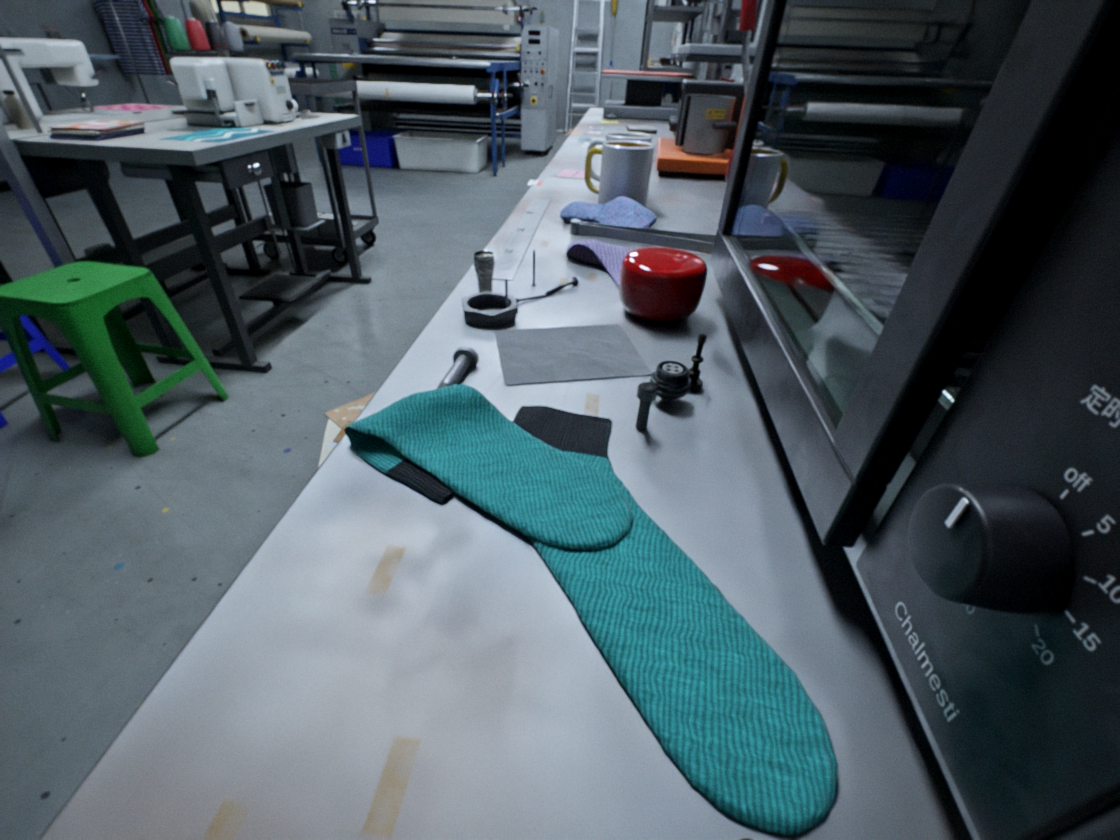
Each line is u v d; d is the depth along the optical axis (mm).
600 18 7406
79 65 1881
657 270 448
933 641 167
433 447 311
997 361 151
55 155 1461
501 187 4709
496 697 198
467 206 4083
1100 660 114
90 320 1323
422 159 5194
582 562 248
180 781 172
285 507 1355
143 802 167
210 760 178
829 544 223
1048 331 135
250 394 1787
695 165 1070
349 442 324
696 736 186
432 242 3282
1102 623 114
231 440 1577
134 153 1431
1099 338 121
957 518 133
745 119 438
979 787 143
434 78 5741
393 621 223
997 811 136
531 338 449
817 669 212
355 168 5223
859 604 238
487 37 6113
